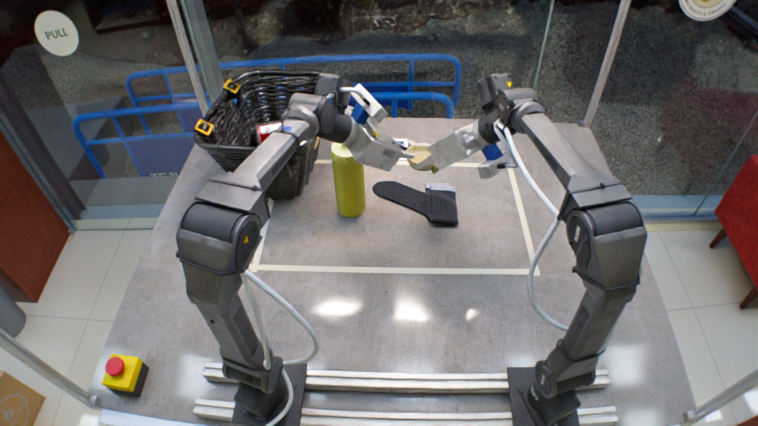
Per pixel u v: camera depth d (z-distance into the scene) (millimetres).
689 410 739
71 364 1753
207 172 1239
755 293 1740
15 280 1813
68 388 714
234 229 482
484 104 757
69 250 2205
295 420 741
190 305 943
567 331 592
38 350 1790
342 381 796
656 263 2062
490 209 1116
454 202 1123
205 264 489
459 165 1230
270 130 1182
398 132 1336
